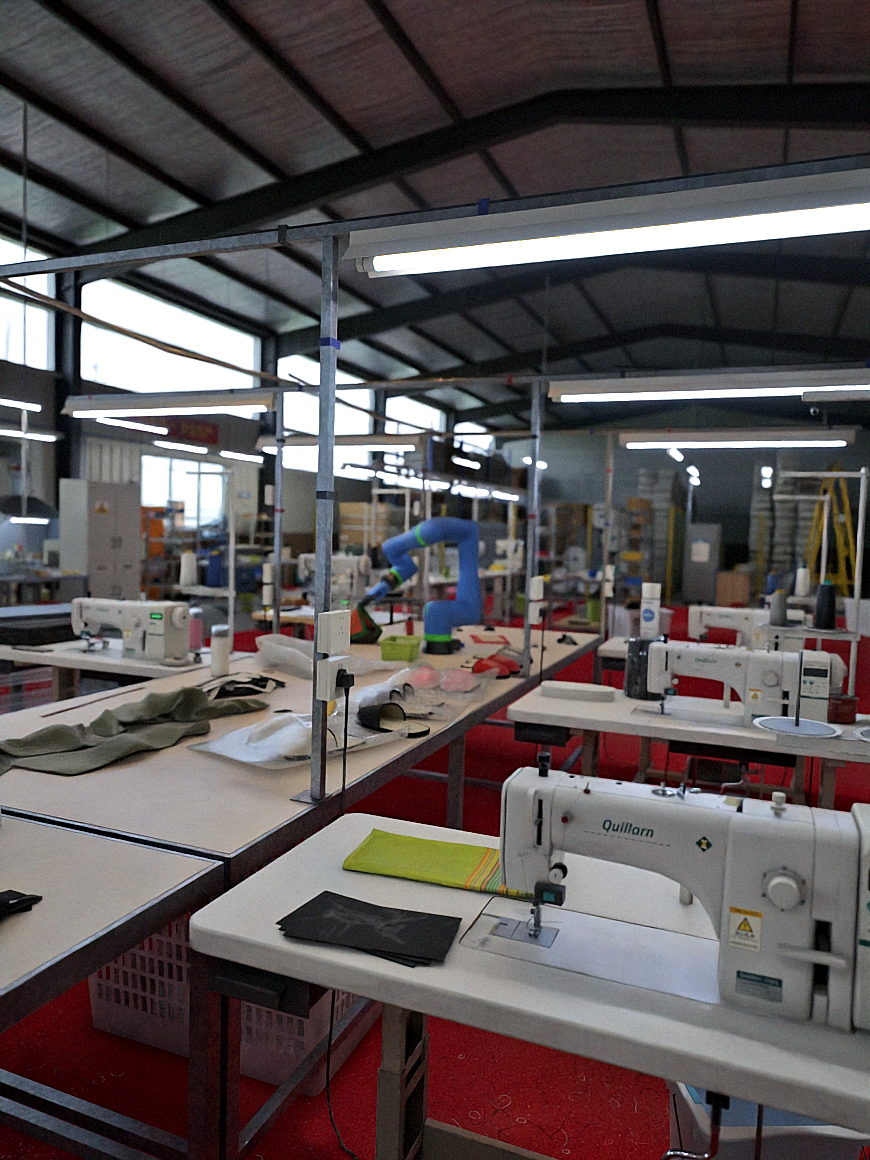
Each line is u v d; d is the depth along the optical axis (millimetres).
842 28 7439
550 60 8838
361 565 5239
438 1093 1970
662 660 2703
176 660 3408
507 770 4658
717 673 2670
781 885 1019
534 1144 1815
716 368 2999
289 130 9600
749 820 1069
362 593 5335
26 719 2392
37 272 2001
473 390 24584
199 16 7587
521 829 1179
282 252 12816
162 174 10244
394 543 4164
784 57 8088
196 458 15245
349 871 1428
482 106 9541
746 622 4191
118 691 2823
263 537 17182
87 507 9015
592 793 1154
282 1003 1205
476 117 9564
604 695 2944
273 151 10072
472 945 1186
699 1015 1029
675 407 29276
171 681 3029
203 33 7814
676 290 16570
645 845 1113
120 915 1223
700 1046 966
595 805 1139
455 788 2580
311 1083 1943
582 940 1210
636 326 19503
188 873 1377
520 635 4696
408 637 3830
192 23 7663
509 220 1530
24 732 2247
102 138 9312
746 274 13420
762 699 2607
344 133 9591
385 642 3617
